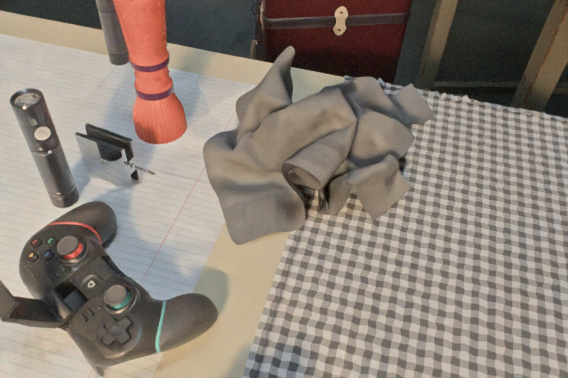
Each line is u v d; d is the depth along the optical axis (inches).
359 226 19.23
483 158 22.05
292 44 50.55
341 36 50.82
